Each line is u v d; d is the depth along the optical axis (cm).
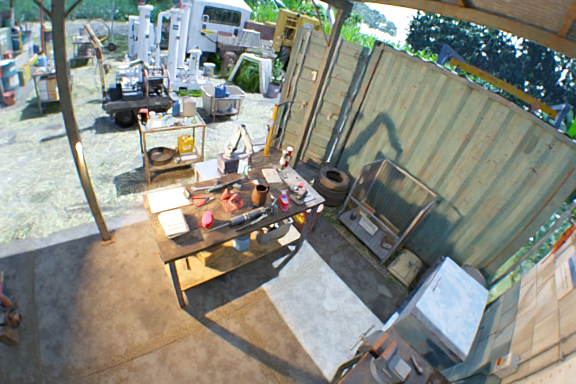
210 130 447.0
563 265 106.5
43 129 289.5
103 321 141.1
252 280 225.6
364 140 354.2
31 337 97.3
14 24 430.2
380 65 308.8
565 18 82.5
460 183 256.4
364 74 327.0
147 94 363.5
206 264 200.7
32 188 202.8
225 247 224.9
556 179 176.0
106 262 183.4
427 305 147.9
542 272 128.2
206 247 152.2
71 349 110.3
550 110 394.5
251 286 219.7
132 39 684.5
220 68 788.0
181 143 317.0
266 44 882.6
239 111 544.1
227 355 158.9
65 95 117.9
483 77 496.9
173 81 531.7
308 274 250.3
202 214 173.4
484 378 95.0
